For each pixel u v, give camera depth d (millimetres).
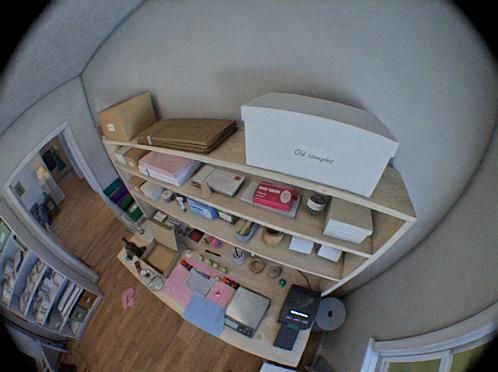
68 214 2525
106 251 1996
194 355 1163
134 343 1104
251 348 712
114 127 621
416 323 329
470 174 229
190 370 1015
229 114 631
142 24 376
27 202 1455
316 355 1125
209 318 846
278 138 349
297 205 606
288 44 359
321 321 1010
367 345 543
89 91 894
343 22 235
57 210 2459
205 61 490
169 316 1472
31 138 439
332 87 404
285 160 381
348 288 1237
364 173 310
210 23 363
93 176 1451
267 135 355
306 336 745
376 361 433
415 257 575
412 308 417
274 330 794
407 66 222
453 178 305
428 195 424
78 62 466
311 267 712
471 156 197
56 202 2720
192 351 1197
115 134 663
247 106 319
